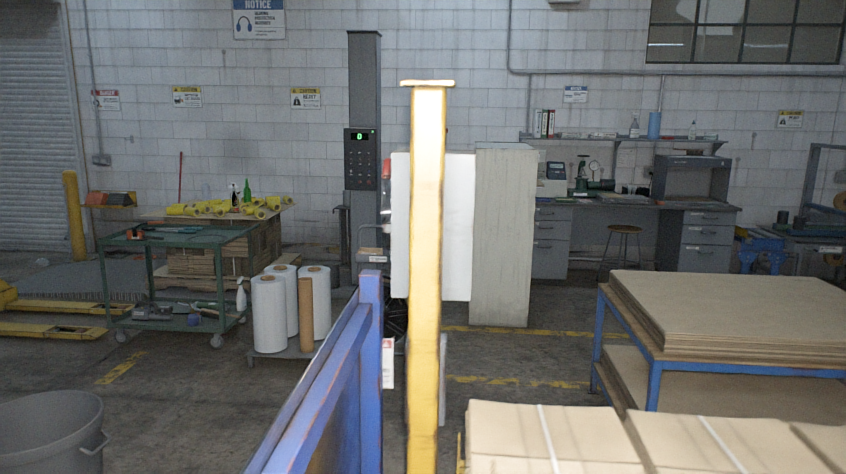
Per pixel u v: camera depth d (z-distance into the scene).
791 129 5.897
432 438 1.454
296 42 6.155
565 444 1.191
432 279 1.357
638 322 2.838
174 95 6.407
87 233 6.798
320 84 6.234
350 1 6.008
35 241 6.903
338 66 6.172
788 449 1.174
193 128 6.477
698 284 3.153
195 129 6.478
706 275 3.330
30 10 6.320
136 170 6.654
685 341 2.453
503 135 6.179
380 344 1.574
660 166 5.756
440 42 6.019
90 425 2.154
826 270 6.191
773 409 2.792
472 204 1.388
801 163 5.964
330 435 1.257
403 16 5.994
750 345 2.429
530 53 5.962
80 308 4.789
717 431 1.255
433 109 1.267
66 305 4.855
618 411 2.979
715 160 5.513
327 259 6.689
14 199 6.813
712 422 1.290
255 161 6.499
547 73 5.974
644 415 1.299
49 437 2.411
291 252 6.710
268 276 3.914
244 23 6.156
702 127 5.973
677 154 6.058
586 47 5.898
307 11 6.071
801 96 5.817
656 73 5.871
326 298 4.088
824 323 2.587
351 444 1.509
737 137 5.964
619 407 3.020
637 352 3.434
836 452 1.164
